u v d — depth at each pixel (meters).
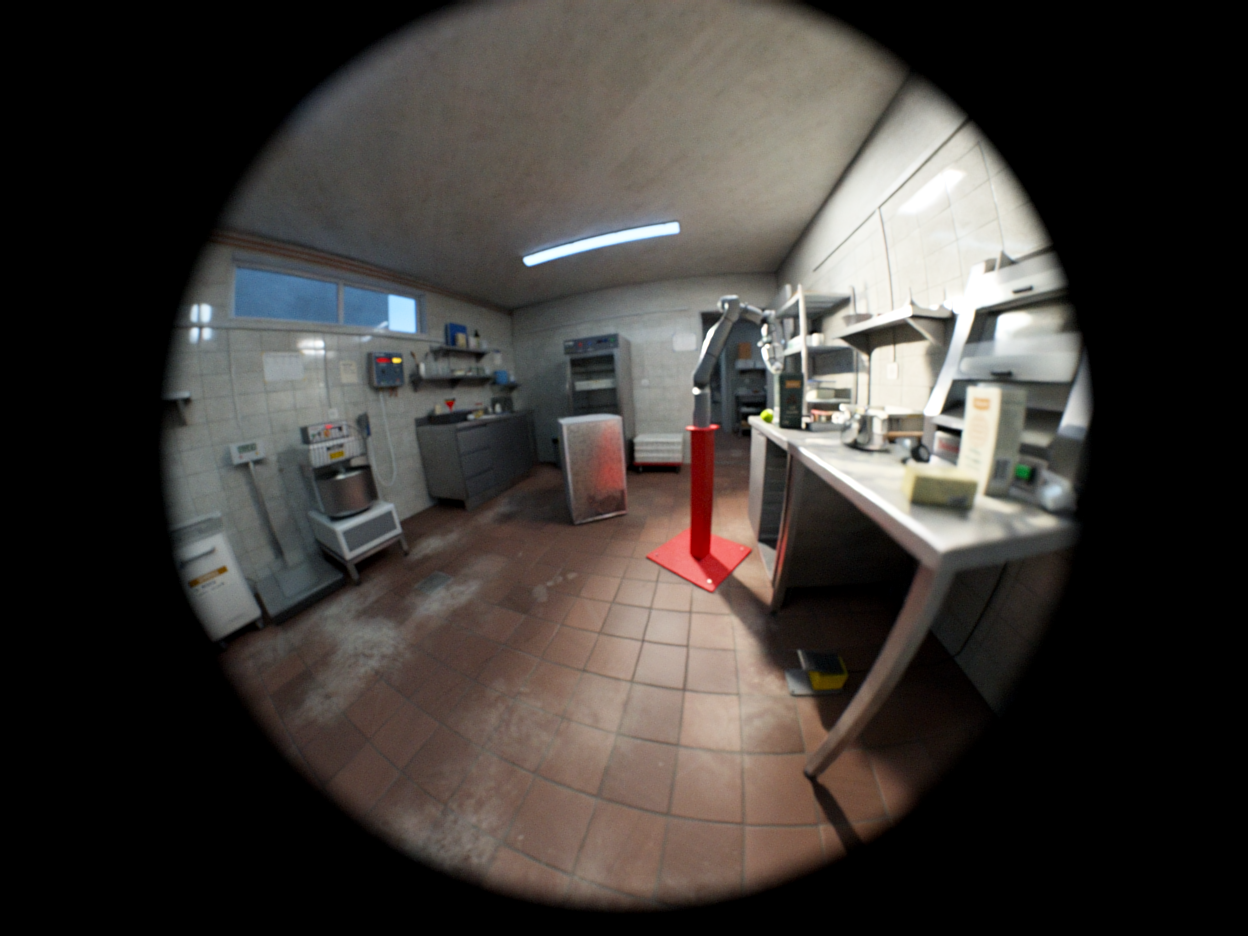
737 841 0.292
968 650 0.481
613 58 0.587
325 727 0.430
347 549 1.184
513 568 1.565
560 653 0.963
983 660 0.407
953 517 0.278
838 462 0.623
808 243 1.851
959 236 0.523
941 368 0.765
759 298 2.975
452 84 0.567
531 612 1.199
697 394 1.398
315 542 1.370
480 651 0.937
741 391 5.299
